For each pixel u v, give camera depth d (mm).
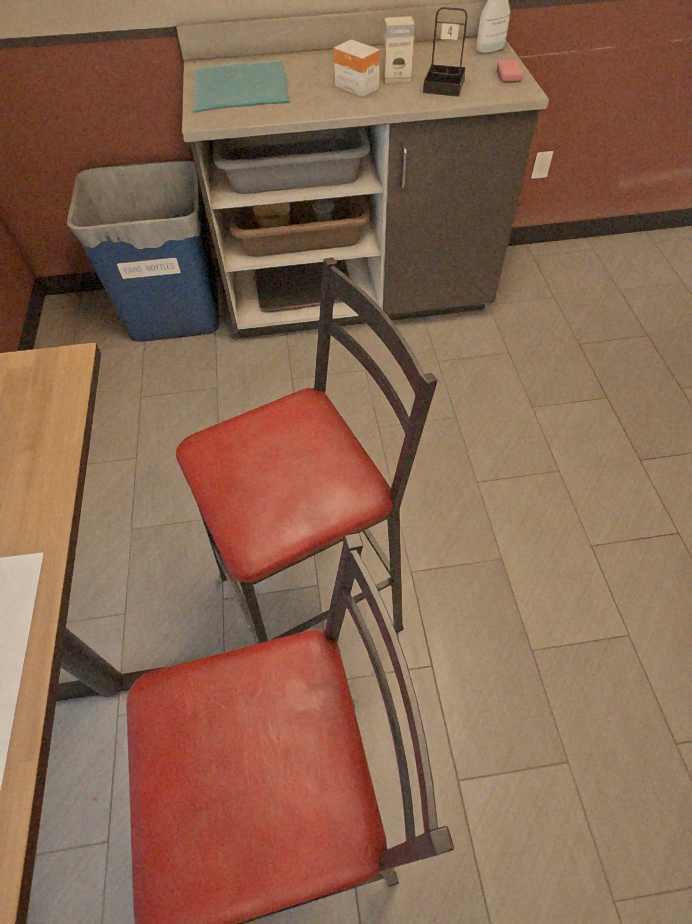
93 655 1536
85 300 2741
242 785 915
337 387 2409
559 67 2282
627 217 2885
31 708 716
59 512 873
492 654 1783
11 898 611
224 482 1239
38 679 736
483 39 2018
